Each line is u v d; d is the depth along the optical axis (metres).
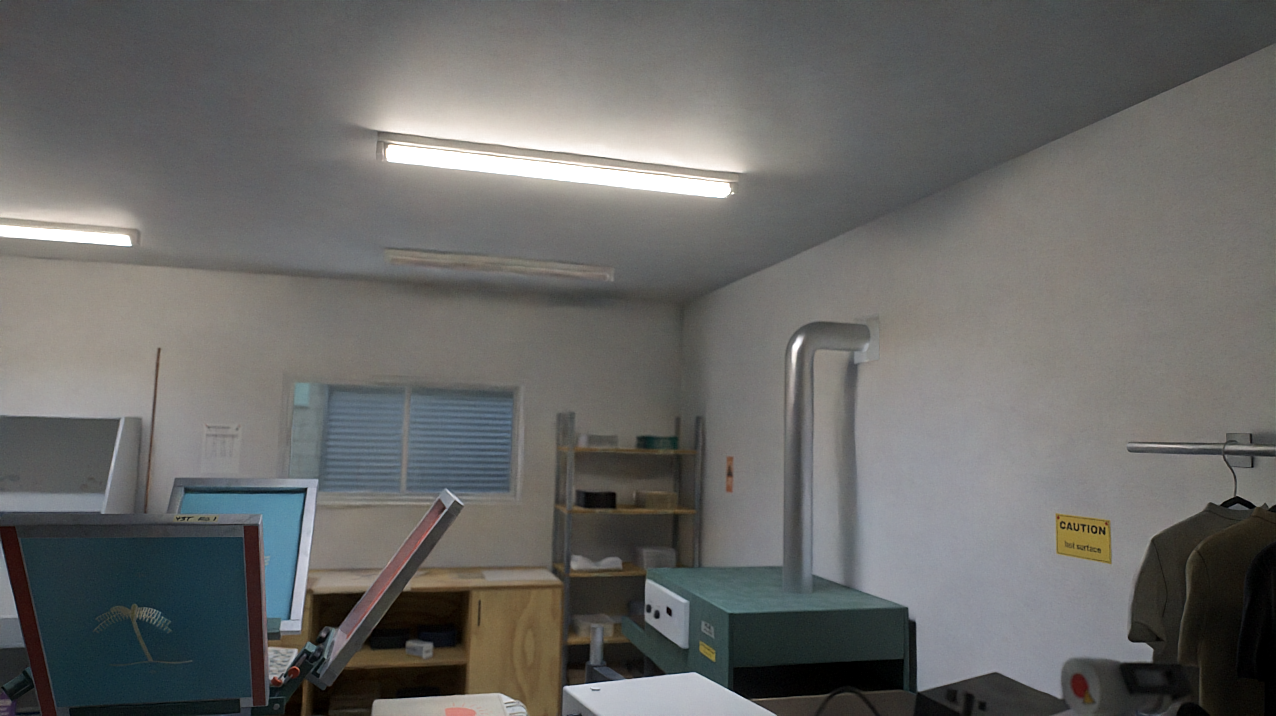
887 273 3.445
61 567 1.825
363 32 2.006
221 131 2.705
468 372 5.479
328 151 2.872
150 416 4.956
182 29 2.016
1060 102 2.303
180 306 5.051
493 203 3.465
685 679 2.559
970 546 2.865
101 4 1.906
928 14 1.852
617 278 5.031
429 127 2.620
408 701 2.759
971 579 2.851
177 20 1.972
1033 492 2.597
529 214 3.623
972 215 2.946
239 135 2.738
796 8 1.841
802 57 2.075
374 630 5.024
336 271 5.048
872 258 3.561
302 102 2.447
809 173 2.969
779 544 4.270
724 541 4.973
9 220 3.939
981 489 2.827
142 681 2.034
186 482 3.140
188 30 2.020
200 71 2.252
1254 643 1.357
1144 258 2.251
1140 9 1.807
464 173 3.075
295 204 3.563
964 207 2.990
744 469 4.745
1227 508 1.638
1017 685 1.222
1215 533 1.501
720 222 3.671
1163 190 2.206
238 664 2.070
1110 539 2.308
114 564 1.849
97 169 3.146
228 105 2.485
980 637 2.793
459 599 5.303
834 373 3.821
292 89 2.355
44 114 2.598
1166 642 1.587
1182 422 2.117
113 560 1.843
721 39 1.993
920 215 3.244
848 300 3.735
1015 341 2.707
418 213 3.656
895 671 3.151
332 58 2.151
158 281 5.030
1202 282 2.084
